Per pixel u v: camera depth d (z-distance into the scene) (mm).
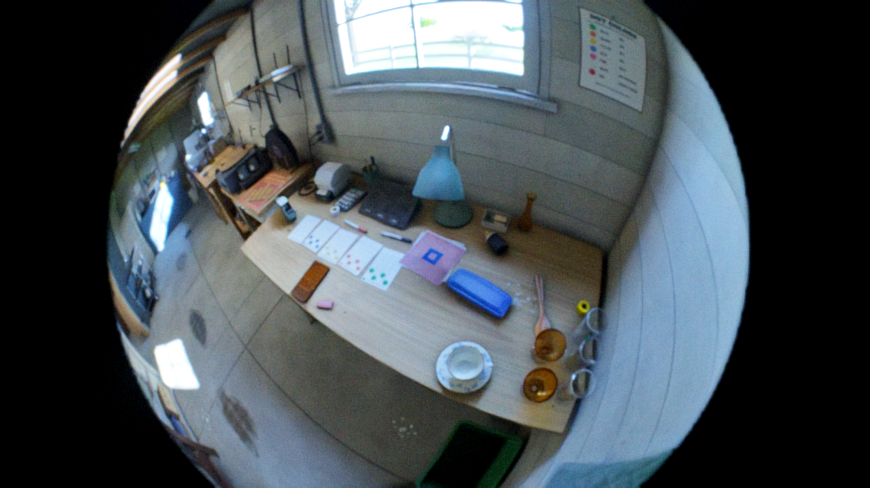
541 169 765
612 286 673
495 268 801
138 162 1271
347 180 1164
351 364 1323
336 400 1162
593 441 297
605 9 218
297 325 1504
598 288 696
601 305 721
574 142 627
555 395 502
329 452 917
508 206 956
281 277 841
